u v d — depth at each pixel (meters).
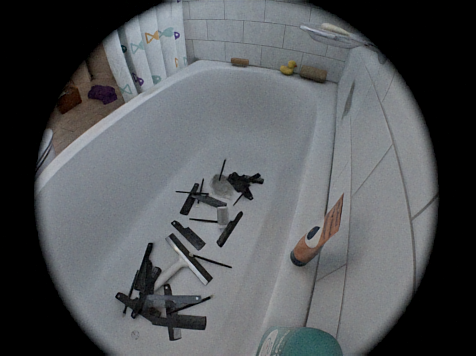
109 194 0.613
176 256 0.668
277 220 0.595
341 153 0.374
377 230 0.154
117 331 0.503
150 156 0.750
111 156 0.581
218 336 0.506
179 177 0.896
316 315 0.216
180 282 0.613
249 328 0.309
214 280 0.619
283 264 0.294
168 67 0.785
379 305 0.113
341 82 0.652
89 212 0.554
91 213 0.562
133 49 0.574
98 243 0.604
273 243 0.486
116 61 0.574
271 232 0.607
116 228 0.665
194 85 0.836
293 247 0.308
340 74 0.732
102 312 0.533
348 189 0.268
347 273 0.182
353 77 0.447
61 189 0.448
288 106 0.849
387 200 0.153
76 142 0.489
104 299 0.560
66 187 0.462
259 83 0.844
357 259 0.173
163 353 0.479
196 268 0.636
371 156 0.216
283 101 0.851
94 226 0.581
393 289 0.105
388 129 0.185
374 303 0.120
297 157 0.724
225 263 0.654
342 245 0.222
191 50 0.916
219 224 0.715
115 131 0.568
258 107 0.925
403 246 0.112
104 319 0.520
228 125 1.036
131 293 0.579
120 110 0.595
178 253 0.664
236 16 0.713
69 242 0.502
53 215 0.438
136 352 0.471
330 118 0.566
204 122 0.991
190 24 0.806
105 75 2.142
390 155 0.168
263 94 0.872
